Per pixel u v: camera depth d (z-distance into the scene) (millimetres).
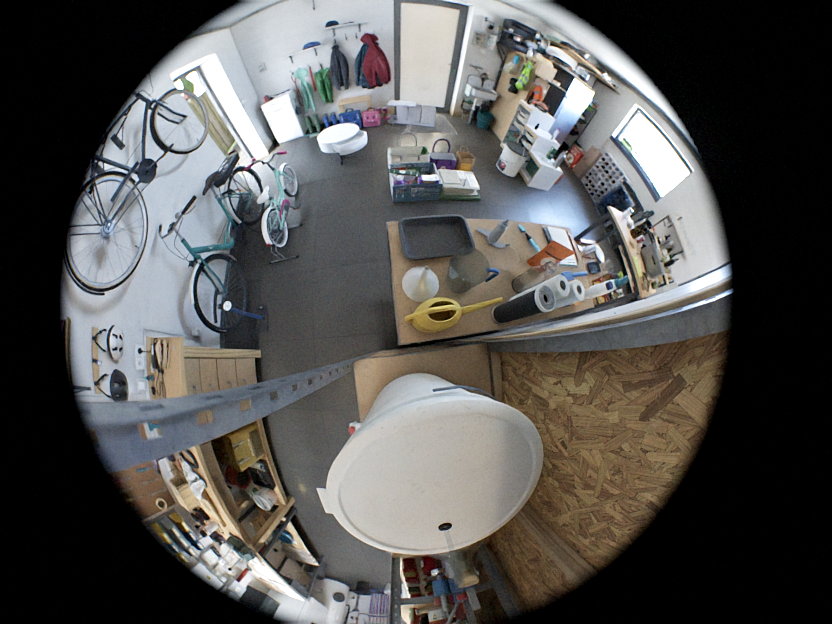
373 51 996
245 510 711
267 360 1416
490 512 151
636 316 106
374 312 1516
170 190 615
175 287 854
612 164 1196
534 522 177
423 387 322
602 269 1313
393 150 1614
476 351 576
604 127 940
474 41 731
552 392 309
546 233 673
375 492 169
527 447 179
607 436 129
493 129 2191
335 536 942
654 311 76
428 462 181
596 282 1206
